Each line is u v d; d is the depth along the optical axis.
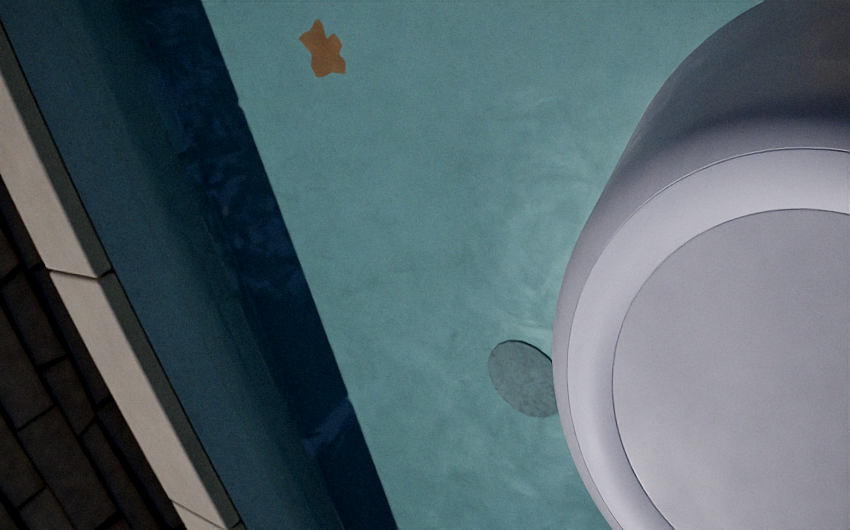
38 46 1.395
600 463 0.211
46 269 2.140
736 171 0.174
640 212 0.190
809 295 0.171
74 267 1.547
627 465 0.207
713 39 0.263
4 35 1.354
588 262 0.203
